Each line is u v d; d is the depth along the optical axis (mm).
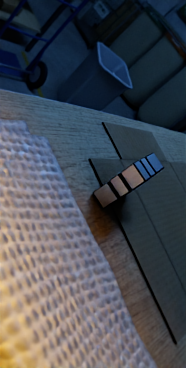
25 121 289
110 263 265
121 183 278
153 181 410
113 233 291
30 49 2220
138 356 213
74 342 178
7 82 1839
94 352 183
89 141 354
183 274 336
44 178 259
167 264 323
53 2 3408
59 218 240
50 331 160
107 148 375
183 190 472
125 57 2973
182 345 268
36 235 215
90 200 294
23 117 290
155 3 3198
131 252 295
